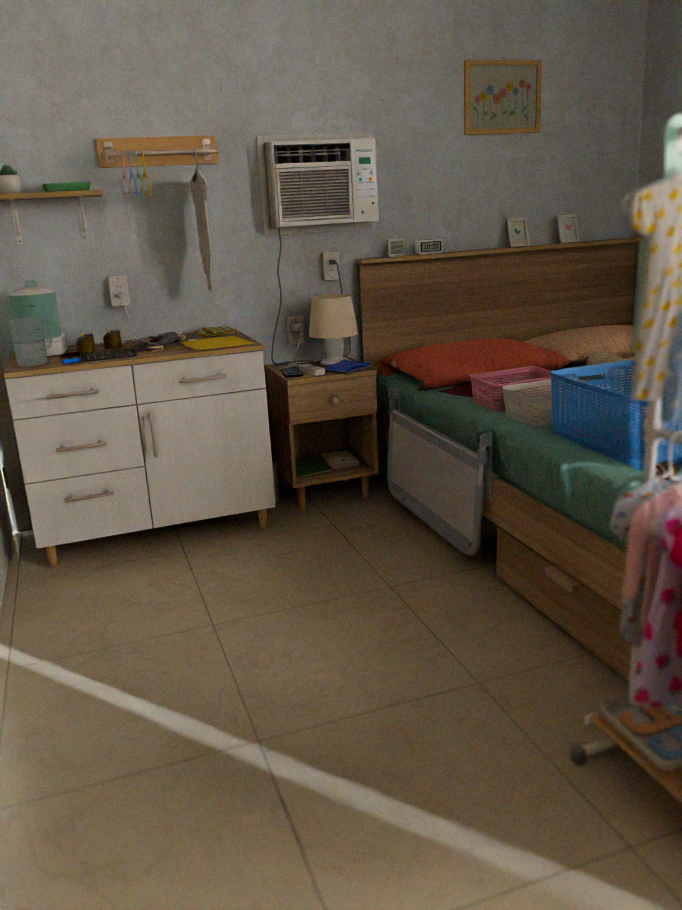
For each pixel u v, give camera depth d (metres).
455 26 3.299
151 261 3.152
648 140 3.676
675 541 1.351
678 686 1.524
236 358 2.873
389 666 2.159
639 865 1.477
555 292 3.738
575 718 1.901
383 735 1.880
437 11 3.258
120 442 2.816
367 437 3.357
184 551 2.977
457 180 3.485
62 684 2.162
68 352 2.963
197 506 2.977
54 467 2.763
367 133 3.285
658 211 1.347
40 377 2.667
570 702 1.962
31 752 1.891
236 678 2.144
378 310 3.468
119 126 2.983
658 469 2.019
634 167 3.761
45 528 2.810
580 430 2.318
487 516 2.605
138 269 3.144
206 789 1.736
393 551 2.872
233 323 3.328
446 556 2.807
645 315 1.396
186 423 2.876
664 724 1.653
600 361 3.239
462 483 2.675
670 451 1.502
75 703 2.073
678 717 1.672
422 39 3.269
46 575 2.837
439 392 3.065
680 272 1.401
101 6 2.858
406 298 3.496
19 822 1.671
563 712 1.926
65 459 2.768
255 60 3.078
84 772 1.812
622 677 2.051
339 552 2.889
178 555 2.942
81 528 2.853
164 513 2.941
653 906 1.391
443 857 1.521
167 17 2.937
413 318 3.533
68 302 3.091
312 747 1.852
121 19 2.890
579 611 2.168
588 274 3.771
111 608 2.569
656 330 1.415
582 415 2.295
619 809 1.614
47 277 3.042
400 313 3.506
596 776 1.709
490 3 3.322
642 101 3.675
